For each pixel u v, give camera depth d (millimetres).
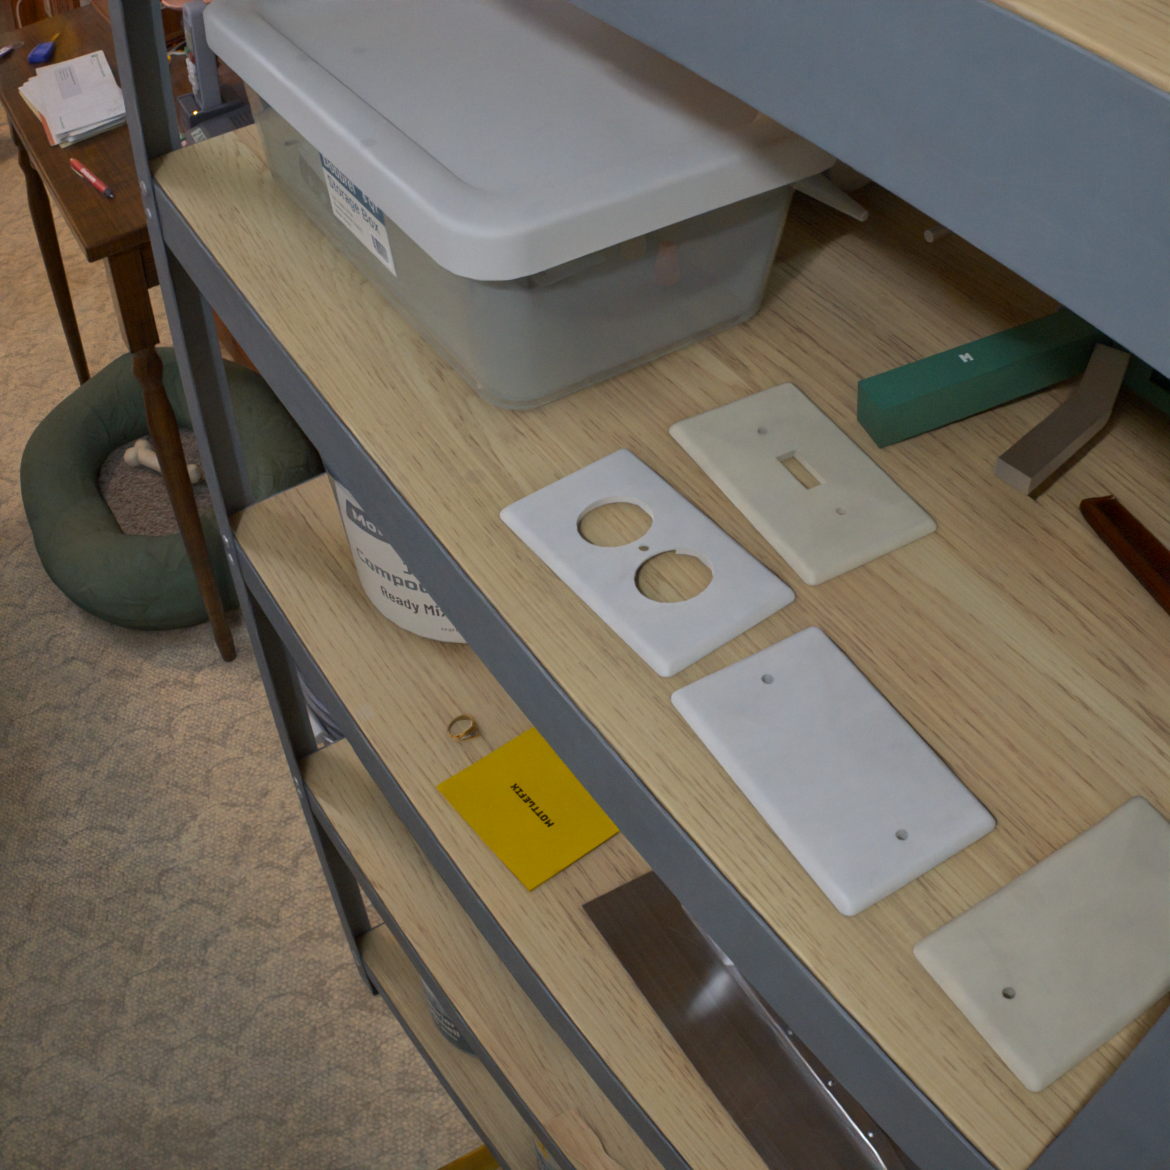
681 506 570
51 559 1969
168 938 1576
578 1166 952
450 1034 1373
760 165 576
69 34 1840
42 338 2530
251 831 1711
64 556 1944
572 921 772
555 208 529
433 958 1094
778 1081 692
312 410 647
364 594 966
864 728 484
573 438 609
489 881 791
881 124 237
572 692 501
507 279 531
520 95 619
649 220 556
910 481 592
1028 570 552
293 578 975
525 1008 1061
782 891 438
